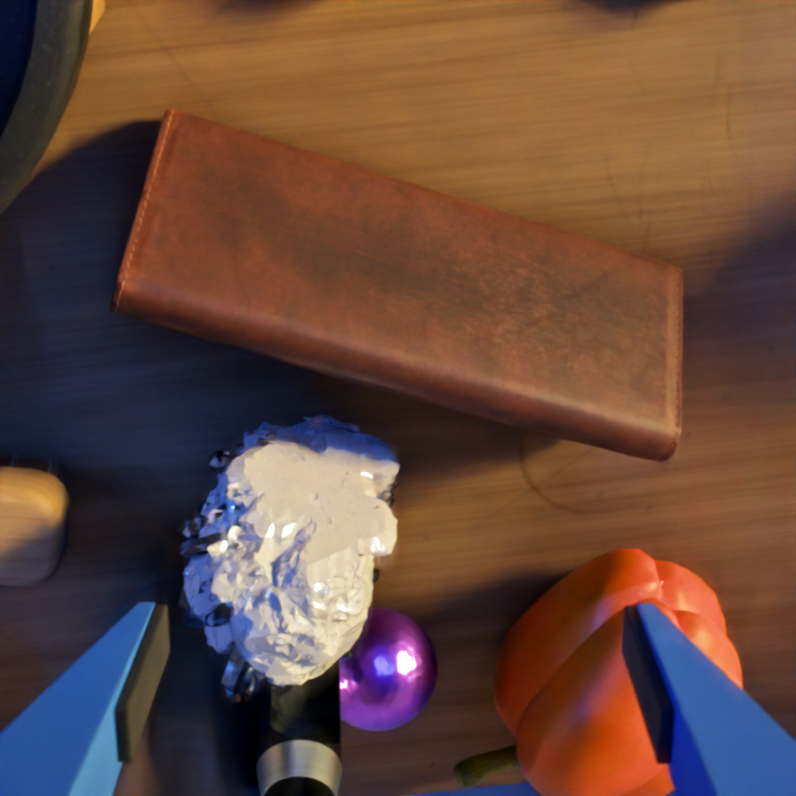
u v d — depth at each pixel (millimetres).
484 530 459
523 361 369
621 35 381
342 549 363
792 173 405
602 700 409
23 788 159
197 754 377
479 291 376
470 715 498
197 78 378
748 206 409
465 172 397
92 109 380
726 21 381
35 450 431
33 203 392
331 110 385
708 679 186
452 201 389
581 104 390
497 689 447
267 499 370
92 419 428
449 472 447
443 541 460
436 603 472
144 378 422
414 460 444
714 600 440
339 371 358
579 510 458
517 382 365
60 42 254
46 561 412
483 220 389
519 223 394
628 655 207
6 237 396
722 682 185
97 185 391
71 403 424
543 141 394
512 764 461
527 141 394
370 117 387
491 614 477
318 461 388
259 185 369
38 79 257
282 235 363
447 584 469
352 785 511
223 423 432
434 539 459
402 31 376
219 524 371
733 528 466
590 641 419
